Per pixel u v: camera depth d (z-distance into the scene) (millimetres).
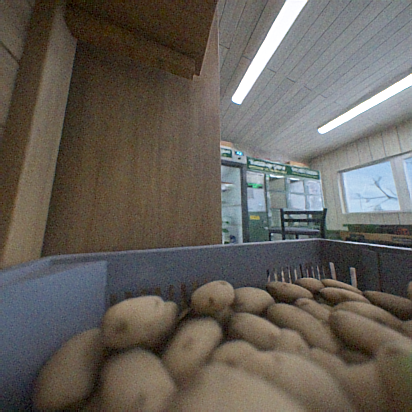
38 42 175
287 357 89
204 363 107
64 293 139
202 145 315
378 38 872
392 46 912
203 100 334
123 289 179
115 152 249
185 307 254
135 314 113
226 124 1651
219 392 52
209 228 293
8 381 102
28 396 108
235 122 1617
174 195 276
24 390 107
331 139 1953
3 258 139
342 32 844
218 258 235
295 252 299
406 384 56
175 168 285
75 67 246
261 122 1617
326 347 116
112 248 227
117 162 248
